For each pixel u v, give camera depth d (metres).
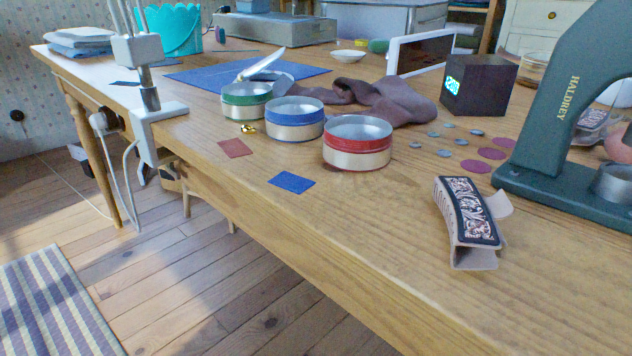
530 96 0.668
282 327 1.091
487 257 0.271
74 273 1.272
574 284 0.258
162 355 1.006
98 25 2.144
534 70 0.700
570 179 0.361
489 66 0.525
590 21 0.294
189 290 1.217
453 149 0.459
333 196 0.360
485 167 0.415
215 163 0.421
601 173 0.331
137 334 1.064
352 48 1.094
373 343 1.045
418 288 0.254
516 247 0.293
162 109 0.554
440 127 0.526
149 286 1.231
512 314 0.235
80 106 1.228
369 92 0.639
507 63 0.533
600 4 0.285
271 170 0.407
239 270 1.301
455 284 0.258
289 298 1.190
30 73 1.994
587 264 0.276
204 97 0.648
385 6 1.259
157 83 0.731
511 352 0.211
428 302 0.245
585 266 0.274
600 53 0.297
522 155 0.374
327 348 1.030
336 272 0.387
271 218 0.365
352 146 0.387
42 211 1.615
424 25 1.340
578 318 0.232
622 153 0.394
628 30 0.279
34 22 1.923
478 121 0.549
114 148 2.208
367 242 0.298
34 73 2.007
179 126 0.523
